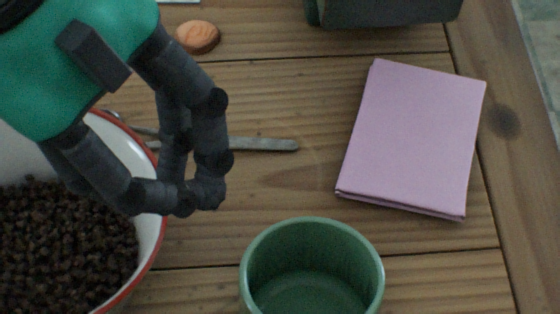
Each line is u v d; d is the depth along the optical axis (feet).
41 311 2.219
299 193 2.515
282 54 2.796
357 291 2.256
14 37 1.495
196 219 2.457
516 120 2.685
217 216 2.465
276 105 2.684
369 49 2.821
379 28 2.872
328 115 2.670
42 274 2.331
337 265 2.253
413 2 2.516
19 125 1.560
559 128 5.906
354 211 2.489
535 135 2.656
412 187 2.479
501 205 2.515
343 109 2.685
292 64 2.775
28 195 2.404
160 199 1.736
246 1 2.918
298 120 2.656
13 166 2.400
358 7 2.508
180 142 1.877
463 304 2.340
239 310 2.126
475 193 2.535
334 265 2.259
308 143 2.611
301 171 2.556
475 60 2.812
